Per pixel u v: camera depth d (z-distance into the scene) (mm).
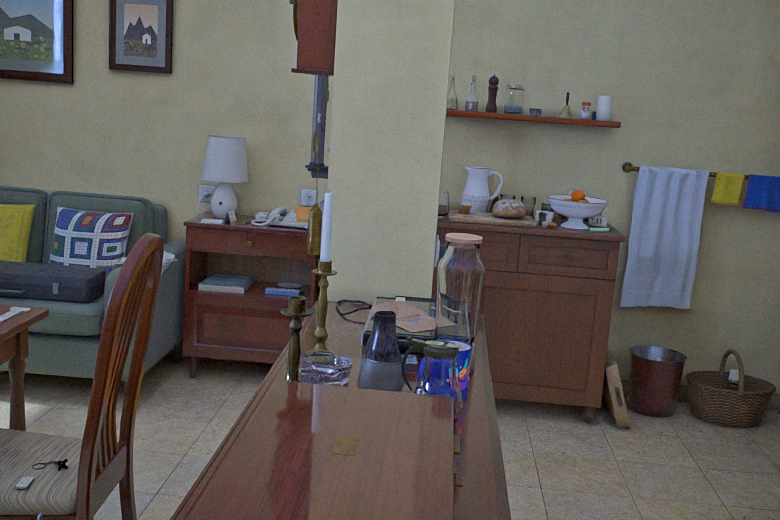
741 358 4287
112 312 1841
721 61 4043
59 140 4318
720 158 4122
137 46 4192
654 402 4066
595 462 3516
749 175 4049
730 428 4010
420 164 2346
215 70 4205
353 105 2330
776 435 3963
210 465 1326
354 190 2371
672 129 4113
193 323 4071
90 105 4276
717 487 3363
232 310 4053
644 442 3766
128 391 2172
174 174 4310
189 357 4465
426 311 2178
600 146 4149
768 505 3238
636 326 4293
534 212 4226
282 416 1273
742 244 4187
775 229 4164
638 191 4076
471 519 1213
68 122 4298
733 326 4261
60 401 3755
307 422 1257
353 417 1289
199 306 4062
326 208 1803
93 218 3985
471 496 1283
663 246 4133
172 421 3624
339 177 2367
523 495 3175
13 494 1920
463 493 1291
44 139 4322
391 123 2332
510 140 4172
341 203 2380
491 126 4166
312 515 985
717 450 3735
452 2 2265
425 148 2338
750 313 4244
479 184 4047
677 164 4140
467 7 4075
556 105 4128
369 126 2337
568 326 3837
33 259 4121
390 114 2328
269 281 4349
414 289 2409
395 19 2283
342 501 1024
